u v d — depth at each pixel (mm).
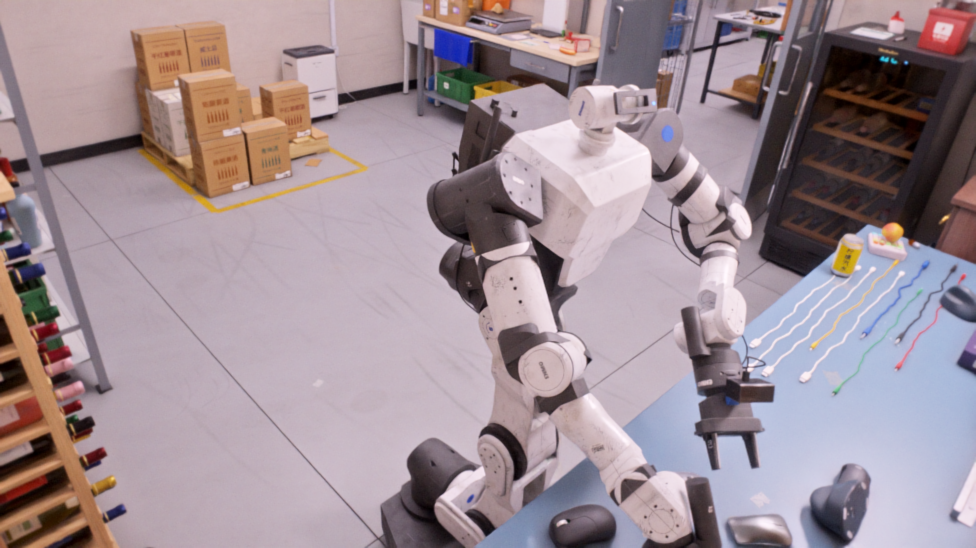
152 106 4136
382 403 2516
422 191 4165
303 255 3414
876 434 1389
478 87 4926
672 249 3705
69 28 3946
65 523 1628
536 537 1128
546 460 1597
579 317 3083
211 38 4221
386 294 3152
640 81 4421
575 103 1043
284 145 4114
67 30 3943
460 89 5070
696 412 1420
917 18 3267
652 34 4282
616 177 1091
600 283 3351
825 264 2021
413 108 5567
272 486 2150
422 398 2554
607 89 1029
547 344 923
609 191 1076
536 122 1135
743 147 5236
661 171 1239
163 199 3867
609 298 3237
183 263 3280
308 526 2029
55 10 3854
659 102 5064
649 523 884
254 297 3065
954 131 3176
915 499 1240
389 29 5600
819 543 1146
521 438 1456
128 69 4284
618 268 3490
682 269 3520
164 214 3708
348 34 5342
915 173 2930
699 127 5597
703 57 7909
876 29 3131
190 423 2364
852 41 2941
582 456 2345
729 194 1368
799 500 1227
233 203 3873
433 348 2822
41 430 1457
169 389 2507
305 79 4884
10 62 1838
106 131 4347
